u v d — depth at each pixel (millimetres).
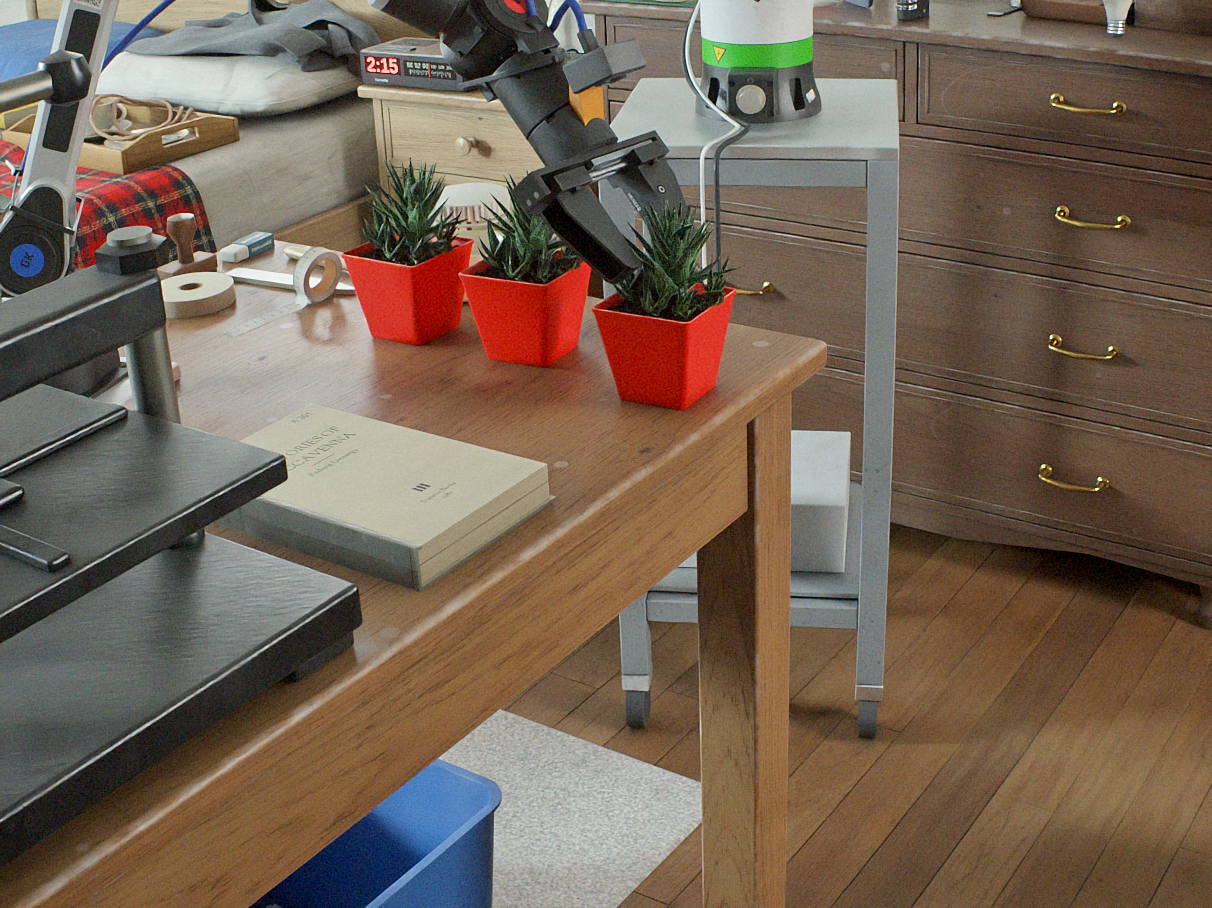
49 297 846
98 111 2973
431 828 1677
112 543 764
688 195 2568
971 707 2213
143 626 869
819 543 2116
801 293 2520
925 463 2509
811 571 2135
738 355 1292
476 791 1618
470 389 1253
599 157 1206
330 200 3096
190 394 1272
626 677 2169
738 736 1420
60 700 804
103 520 786
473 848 1572
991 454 2436
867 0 2349
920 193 2338
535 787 2090
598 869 1933
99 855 754
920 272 2388
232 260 1569
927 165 2314
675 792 2067
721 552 1352
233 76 3029
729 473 1277
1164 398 2239
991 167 2258
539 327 1263
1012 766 2083
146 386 910
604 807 2045
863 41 2294
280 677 864
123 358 1312
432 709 1010
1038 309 2301
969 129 2264
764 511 1325
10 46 3422
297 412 1160
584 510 1063
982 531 2498
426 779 1656
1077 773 2059
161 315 884
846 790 2061
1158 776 2039
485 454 1082
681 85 2137
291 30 3049
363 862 1764
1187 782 2021
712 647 1398
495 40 1197
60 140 1157
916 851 1939
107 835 765
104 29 1132
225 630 863
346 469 1070
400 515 1007
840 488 2132
